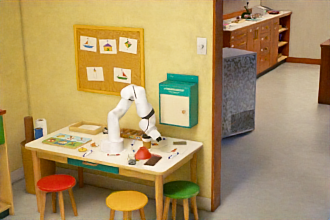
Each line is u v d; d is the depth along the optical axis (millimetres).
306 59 9381
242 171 4674
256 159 4949
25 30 4383
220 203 4067
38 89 4470
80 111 4311
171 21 3725
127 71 3984
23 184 4465
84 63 4160
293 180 4469
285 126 5909
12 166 4476
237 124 5587
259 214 3883
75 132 4084
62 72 4302
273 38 8596
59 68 4307
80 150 3668
